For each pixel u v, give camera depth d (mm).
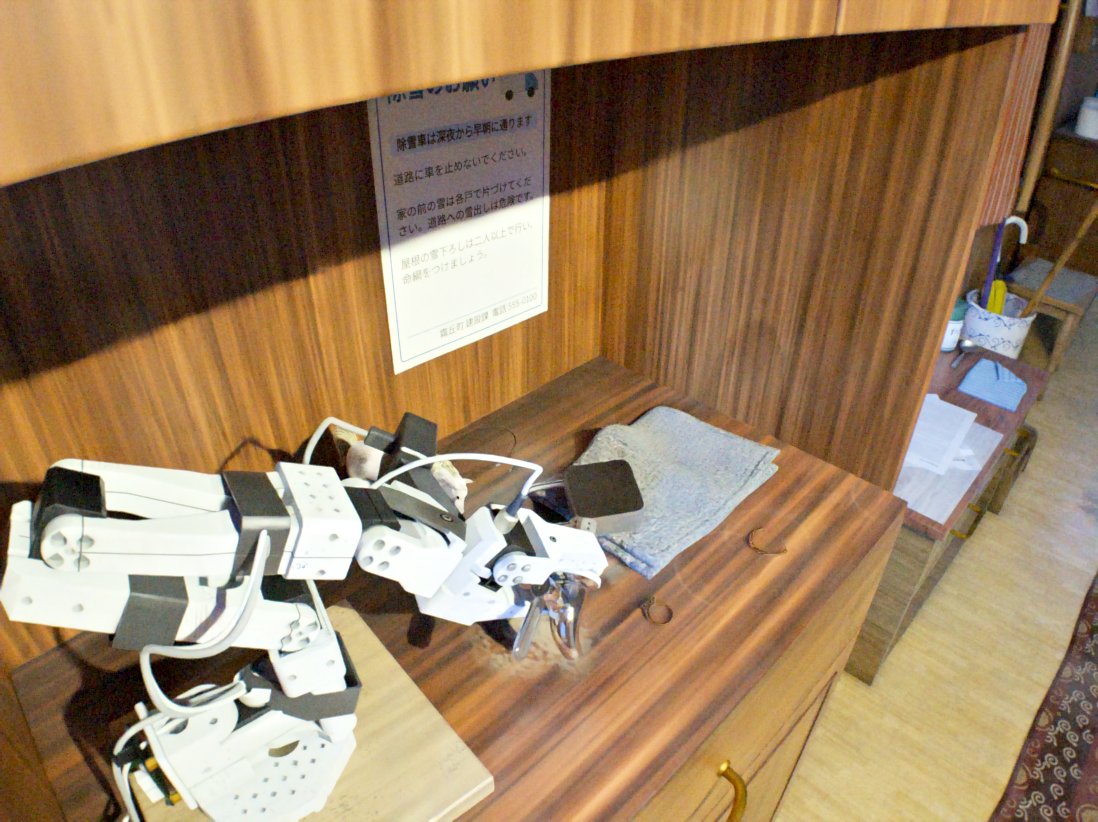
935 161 494
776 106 566
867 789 1277
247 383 534
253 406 545
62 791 397
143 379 472
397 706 443
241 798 373
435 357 663
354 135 514
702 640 504
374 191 546
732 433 693
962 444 1398
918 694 1447
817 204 577
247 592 284
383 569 344
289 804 371
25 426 424
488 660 493
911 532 1256
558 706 462
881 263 557
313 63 104
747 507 622
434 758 413
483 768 408
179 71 91
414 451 423
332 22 104
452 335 664
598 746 437
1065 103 2432
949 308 534
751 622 517
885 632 1386
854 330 599
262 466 573
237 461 554
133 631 283
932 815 1221
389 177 549
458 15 119
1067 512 1903
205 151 441
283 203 496
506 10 125
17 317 397
